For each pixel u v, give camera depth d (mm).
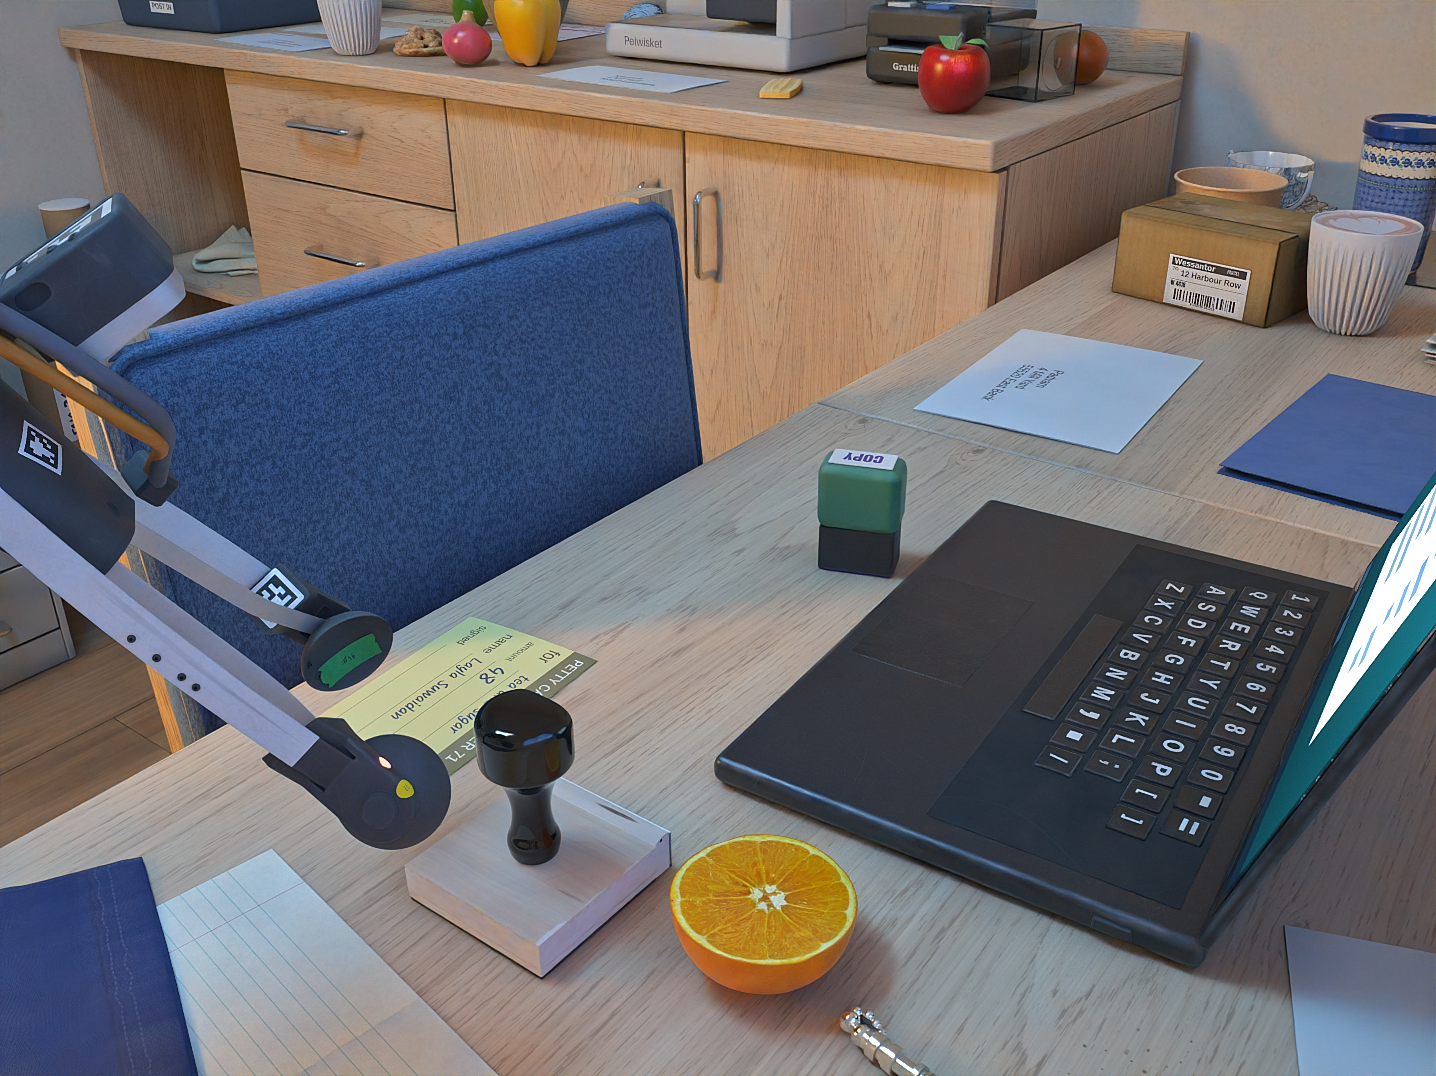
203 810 606
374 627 555
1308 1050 479
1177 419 1012
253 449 698
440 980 513
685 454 966
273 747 420
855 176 1396
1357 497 875
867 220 1407
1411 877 561
